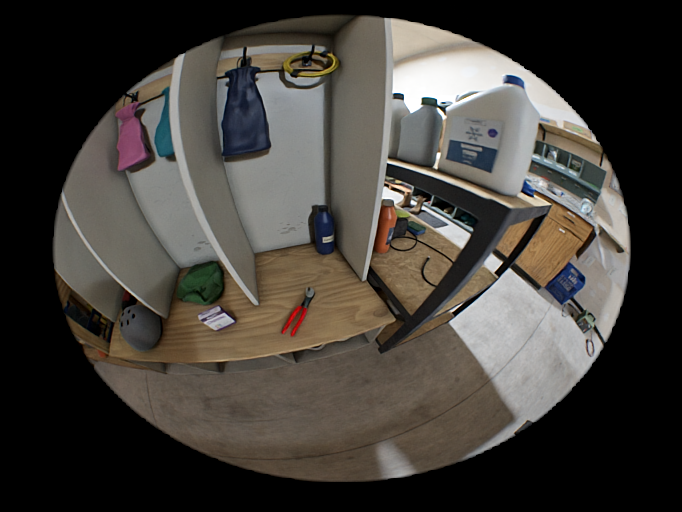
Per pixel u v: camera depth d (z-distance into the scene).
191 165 0.215
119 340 0.249
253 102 0.285
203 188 0.276
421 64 1.127
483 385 0.485
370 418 0.438
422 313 0.392
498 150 0.181
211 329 0.419
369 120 0.292
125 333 0.229
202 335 0.395
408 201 2.166
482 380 0.514
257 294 0.546
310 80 0.315
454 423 0.327
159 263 0.474
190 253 0.604
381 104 0.236
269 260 0.704
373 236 0.475
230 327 0.438
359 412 0.471
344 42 0.161
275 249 0.766
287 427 0.375
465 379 0.549
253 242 0.696
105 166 0.158
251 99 0.274
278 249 0.766
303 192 0.623
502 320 0.821
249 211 0.596
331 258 0.723
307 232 0.761
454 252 0.690
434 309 0.348
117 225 0.262
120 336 0.265
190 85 0.108
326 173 0.599
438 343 0.768
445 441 0.233
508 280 1.121
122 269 0.268
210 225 0.298
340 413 0.467
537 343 0.587
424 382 0.583
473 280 0.550
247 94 0.257
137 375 0.333
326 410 0.480
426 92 1.525
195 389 0.442
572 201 0.682
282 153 0.491
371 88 0.228
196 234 0.564
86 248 0.233
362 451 0.259
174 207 0.455
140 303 0.429
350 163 0.442
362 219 0.483
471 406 0.392
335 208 0.663
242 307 0.506
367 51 0.149
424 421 0.383
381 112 0.249
